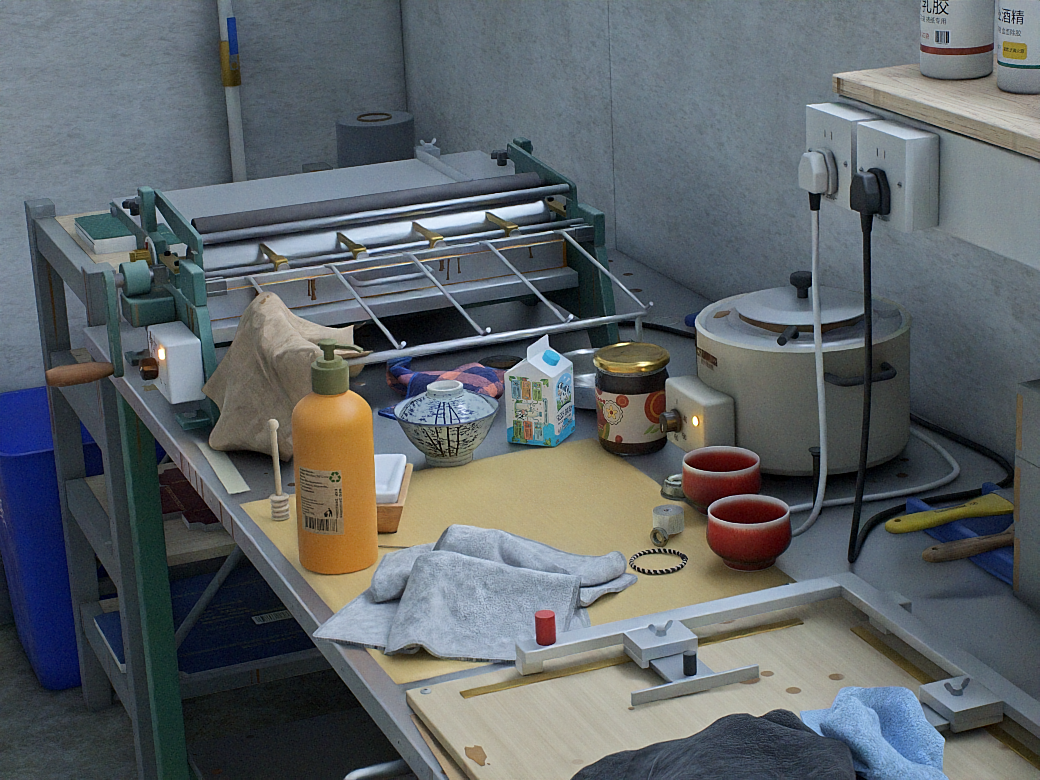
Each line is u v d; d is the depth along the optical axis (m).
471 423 2.473
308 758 3.247
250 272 2.716
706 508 2.330
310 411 2.198
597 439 2.582
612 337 2.851
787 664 1.974
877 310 2.461
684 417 2.444
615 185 3.348
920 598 2.122
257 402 2.577
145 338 3.047
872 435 2.406
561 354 2.755
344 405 2.199
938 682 1.865
